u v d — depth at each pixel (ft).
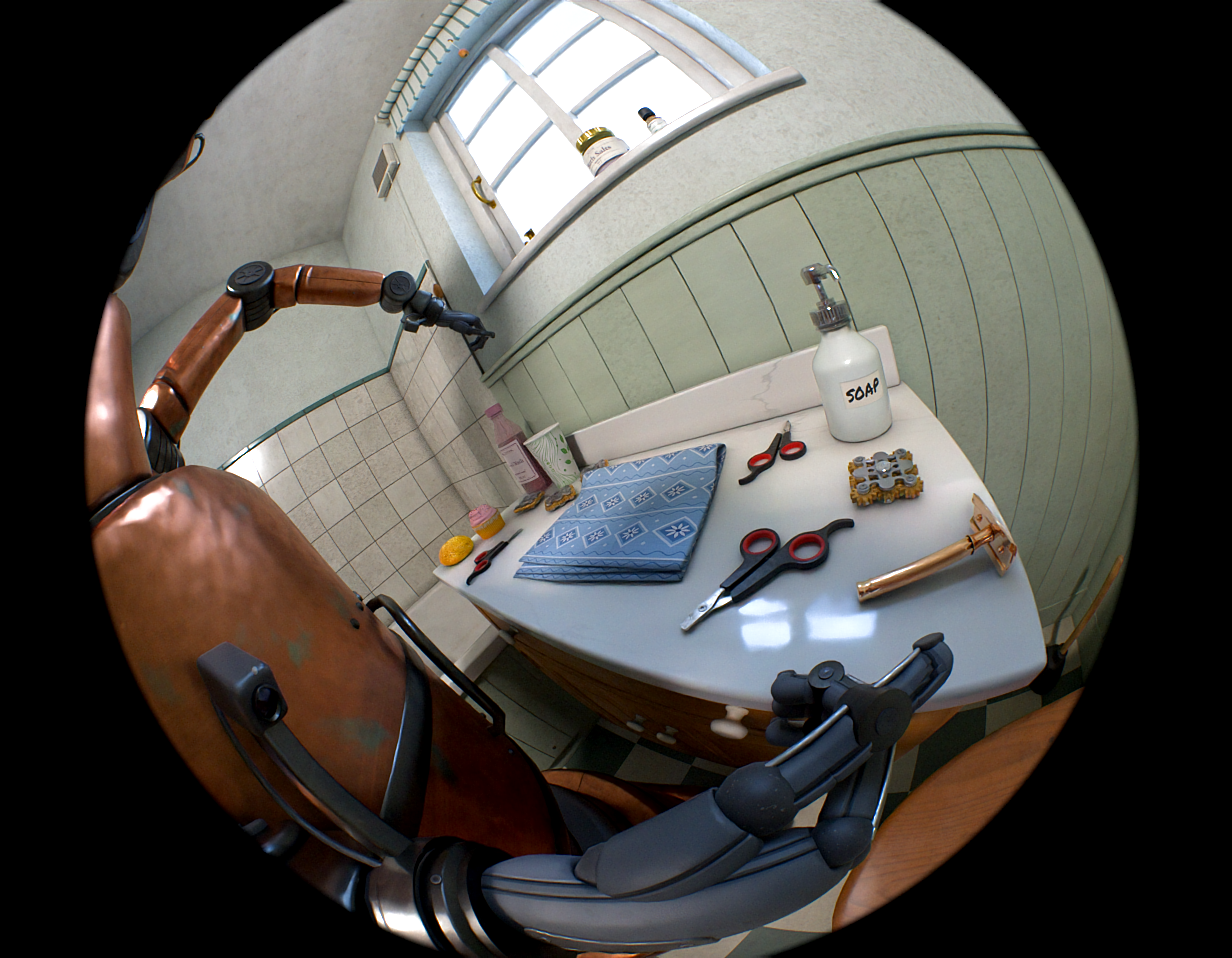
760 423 1.250
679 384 1.491
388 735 0.231
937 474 0.429
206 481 0.166
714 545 0.729
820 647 0.342
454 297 2.112
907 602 0.292
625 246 1.276
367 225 2.321
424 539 3.634
